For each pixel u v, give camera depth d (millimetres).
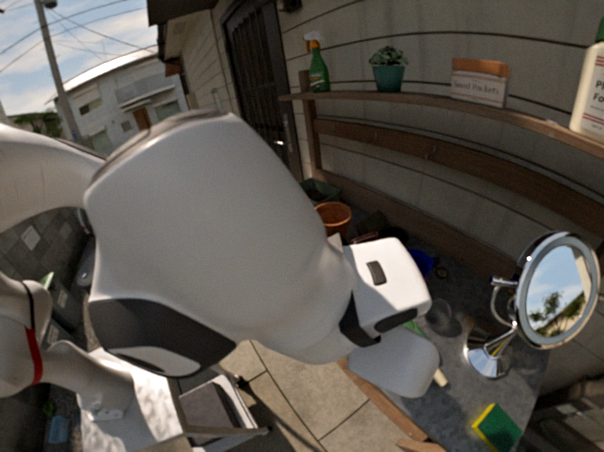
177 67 3648
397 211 726
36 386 563
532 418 302
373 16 473
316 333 101
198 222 57
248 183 65
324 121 854
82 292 1676
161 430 273
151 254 57
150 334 68
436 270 561
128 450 207
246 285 70
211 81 2091
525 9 154
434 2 312
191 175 54
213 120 62
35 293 203
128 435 239
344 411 816
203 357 83
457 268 557
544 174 300
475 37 293
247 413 725
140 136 51
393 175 756
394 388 114
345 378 970
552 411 231
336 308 105
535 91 241
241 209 63
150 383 371
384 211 785
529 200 358
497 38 250
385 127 683
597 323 182
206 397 707
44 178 98
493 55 284
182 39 2253
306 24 694
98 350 429
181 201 54
